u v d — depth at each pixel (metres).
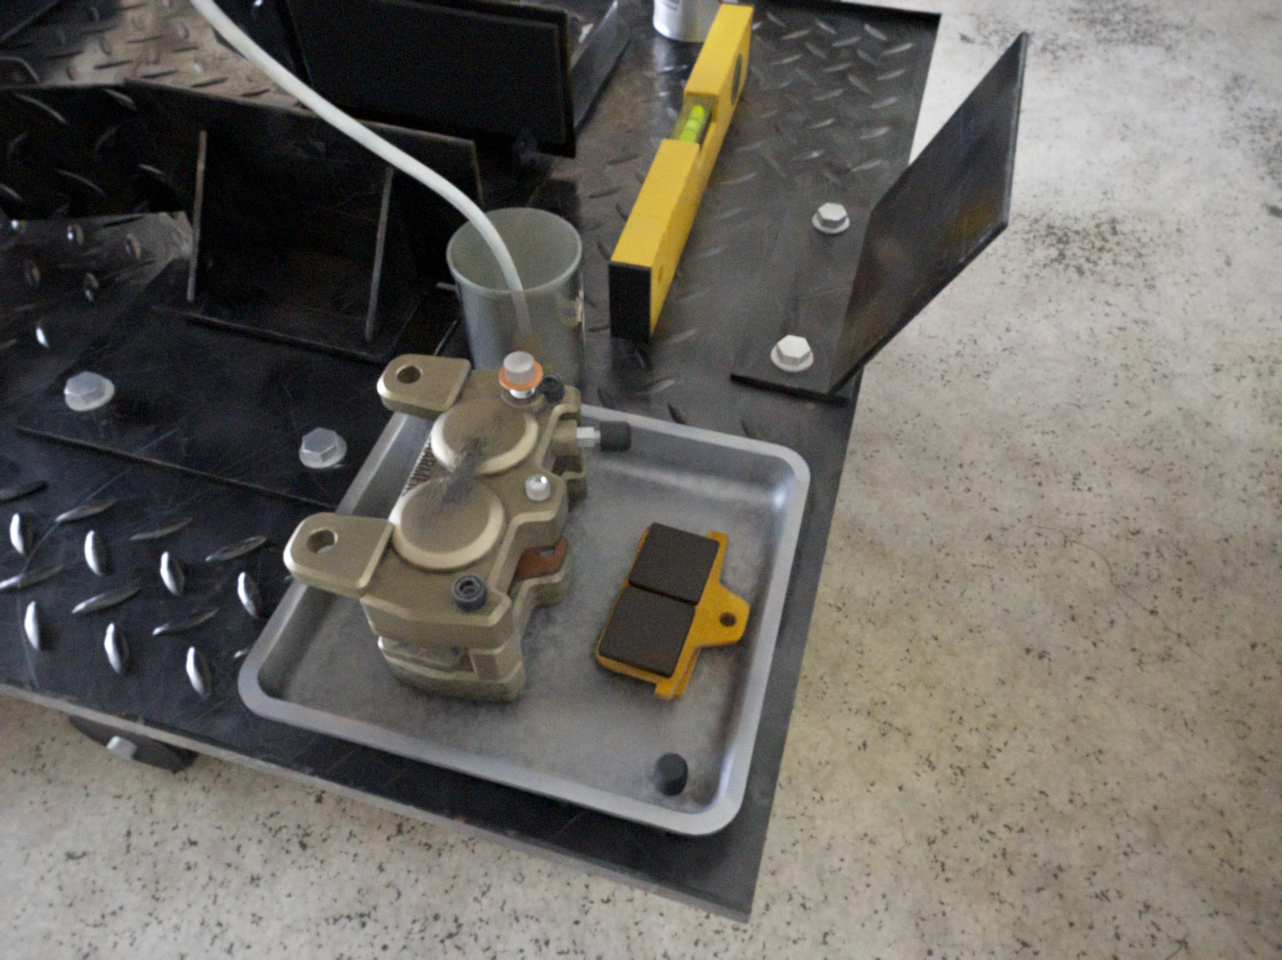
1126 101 1.101
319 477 0.466
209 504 0.463
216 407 0.495
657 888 0.345
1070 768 0.611
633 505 0.456
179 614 0.425
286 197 0.534
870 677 0.649
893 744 0.620
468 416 0.385
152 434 0.483
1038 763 0.613
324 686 0.397
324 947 0.546
